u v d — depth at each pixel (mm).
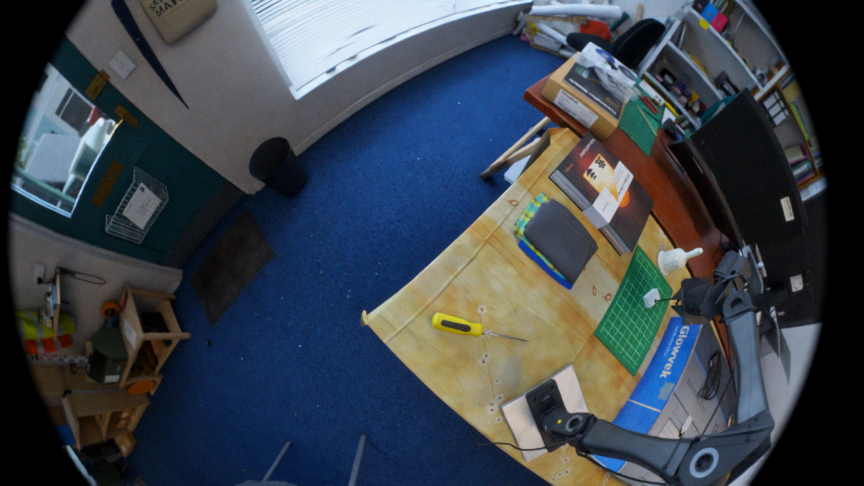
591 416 287
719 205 361
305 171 1396
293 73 936
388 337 472
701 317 259
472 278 503
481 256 514
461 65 1680
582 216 534
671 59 985
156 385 1004
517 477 909
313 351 1151
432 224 1319
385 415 1057
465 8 1233
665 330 440
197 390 1045
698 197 539
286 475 914
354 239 1307
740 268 163
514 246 518
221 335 1162
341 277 1254
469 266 509
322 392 1090
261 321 1191
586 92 532
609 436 216
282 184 1218
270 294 1233
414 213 1338
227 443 947
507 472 926
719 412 217
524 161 1401
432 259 1270
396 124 1508
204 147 880
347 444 1004
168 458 794
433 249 1284
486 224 530
